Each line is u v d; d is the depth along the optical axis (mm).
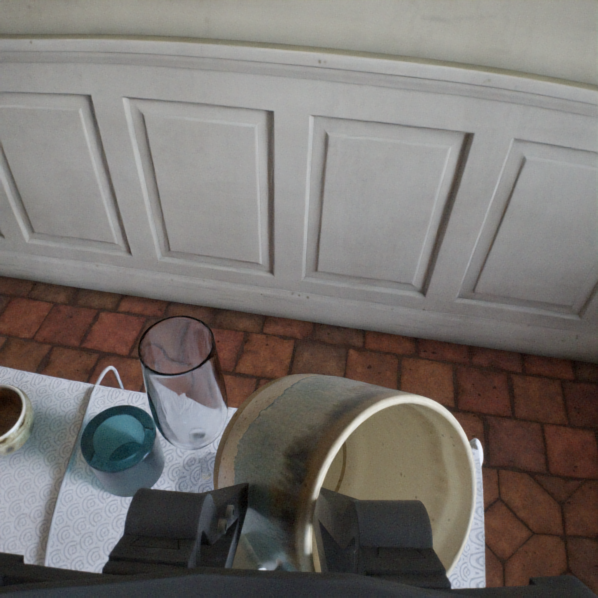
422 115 1123
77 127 1297
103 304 1703
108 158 1349
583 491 1291
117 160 1349
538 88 1017
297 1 1016
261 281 1584
